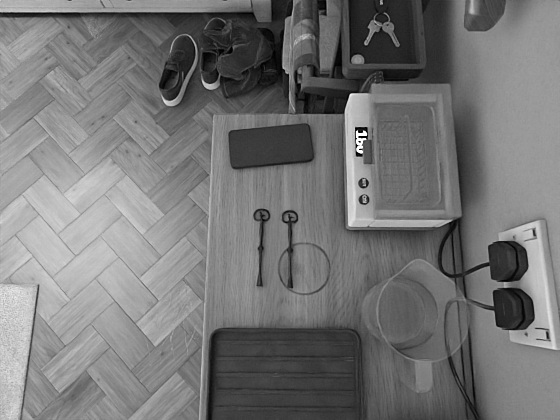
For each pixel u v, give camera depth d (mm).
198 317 1399
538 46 467
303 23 771
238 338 629
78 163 1524
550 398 442
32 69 1612
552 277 439
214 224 672
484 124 592
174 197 1492
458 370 620
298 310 641
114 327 1394
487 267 581
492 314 566
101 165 1522
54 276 1433
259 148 691
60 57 1622
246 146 692
